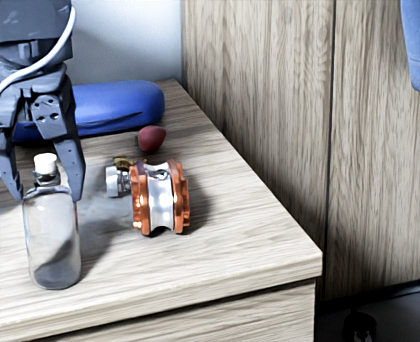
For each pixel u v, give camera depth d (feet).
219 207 3.316
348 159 4.439
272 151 4.304
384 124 4.426
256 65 4.123
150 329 3.059
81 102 3.607
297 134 4.309
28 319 2.885
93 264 3.077
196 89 4.082
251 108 4.193
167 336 3.088
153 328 3.061
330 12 4.132
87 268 3.061
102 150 3.611
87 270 3.053
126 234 3.200
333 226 4.554
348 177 4.476
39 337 2.919
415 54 4.110
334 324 4.592
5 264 3.080
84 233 3.207
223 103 4.144
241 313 3.140
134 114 3.632
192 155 3.578
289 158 4.344
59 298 2.947
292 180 4.392
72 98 2.846
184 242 3.163
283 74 4.177
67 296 2.954
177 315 3.069
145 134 3.549
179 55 4.073
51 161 2.850
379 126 4.422
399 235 4.691
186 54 4.014
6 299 2.945
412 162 4.552
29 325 2.892
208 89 4.099
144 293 2.971
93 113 3.607
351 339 4.471
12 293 2.967
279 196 4.403
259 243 3.155
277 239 3.171
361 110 4.361
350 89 4.303
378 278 4.752
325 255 4.602
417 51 4.096
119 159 3.441
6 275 3.036
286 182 4.386
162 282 3.004
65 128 2.738
